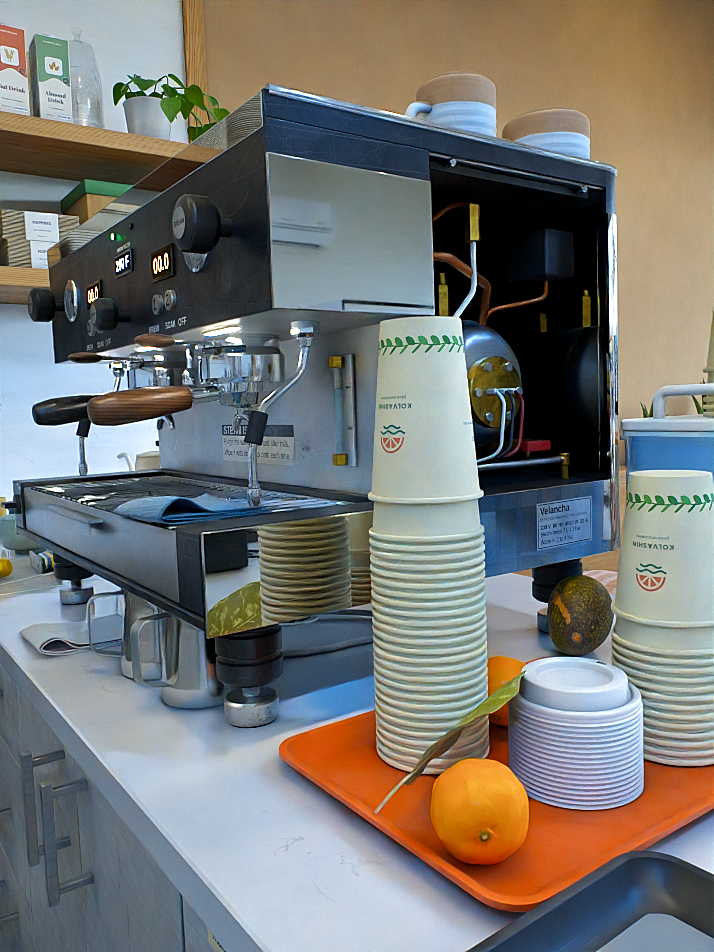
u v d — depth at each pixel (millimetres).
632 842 456
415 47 2644
